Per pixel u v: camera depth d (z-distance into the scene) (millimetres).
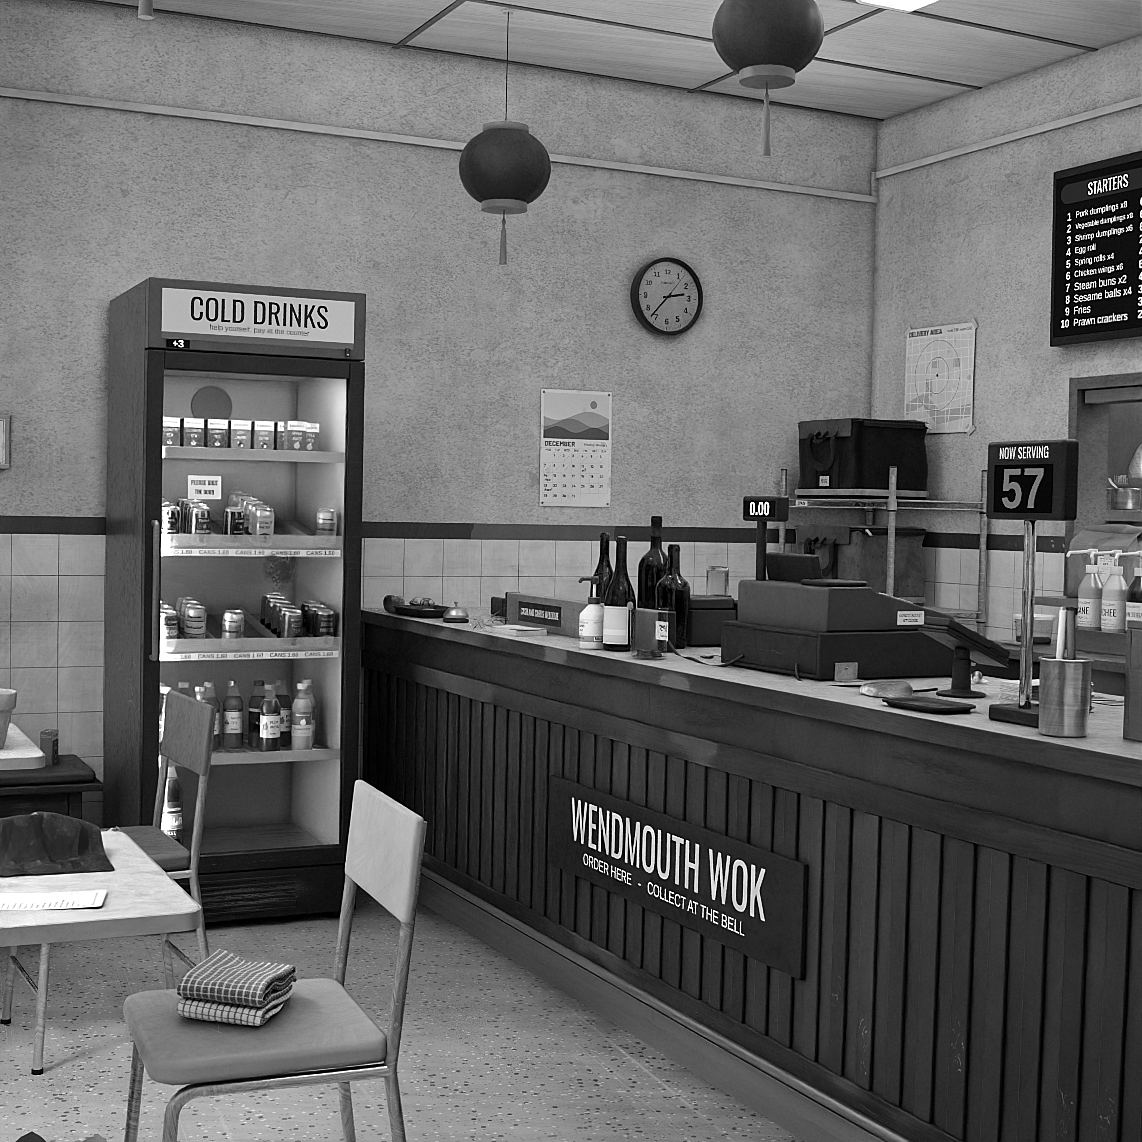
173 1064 2376
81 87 5293
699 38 5562
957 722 2850
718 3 5181
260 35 5548
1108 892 2543
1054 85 5752
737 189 6409
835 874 3206
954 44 5559
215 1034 2503
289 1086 2445
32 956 4605
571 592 6157
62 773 4972
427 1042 3952
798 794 3334
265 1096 3555
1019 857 2742
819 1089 3243
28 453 5268
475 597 5985
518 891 4594
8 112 5195
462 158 5258
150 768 4827
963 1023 2854
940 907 2926
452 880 5008
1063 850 2630
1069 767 2559
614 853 4023
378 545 5811
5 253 5210
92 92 5309
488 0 5203
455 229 5893
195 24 5448
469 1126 3411
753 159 6437
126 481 5054
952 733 2818
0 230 5201
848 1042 3177
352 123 5706
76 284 5313
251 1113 3451
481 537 5986
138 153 5384
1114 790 2546
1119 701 3217
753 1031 3466
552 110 6044
